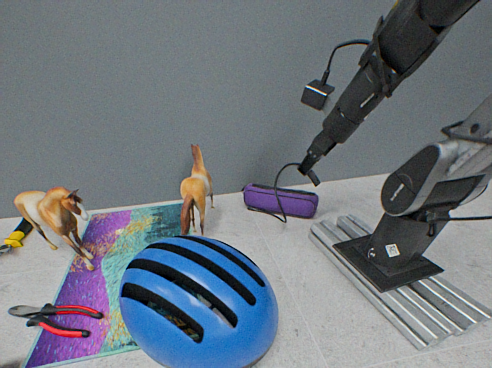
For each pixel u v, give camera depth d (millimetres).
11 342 353
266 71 493
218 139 563
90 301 400
